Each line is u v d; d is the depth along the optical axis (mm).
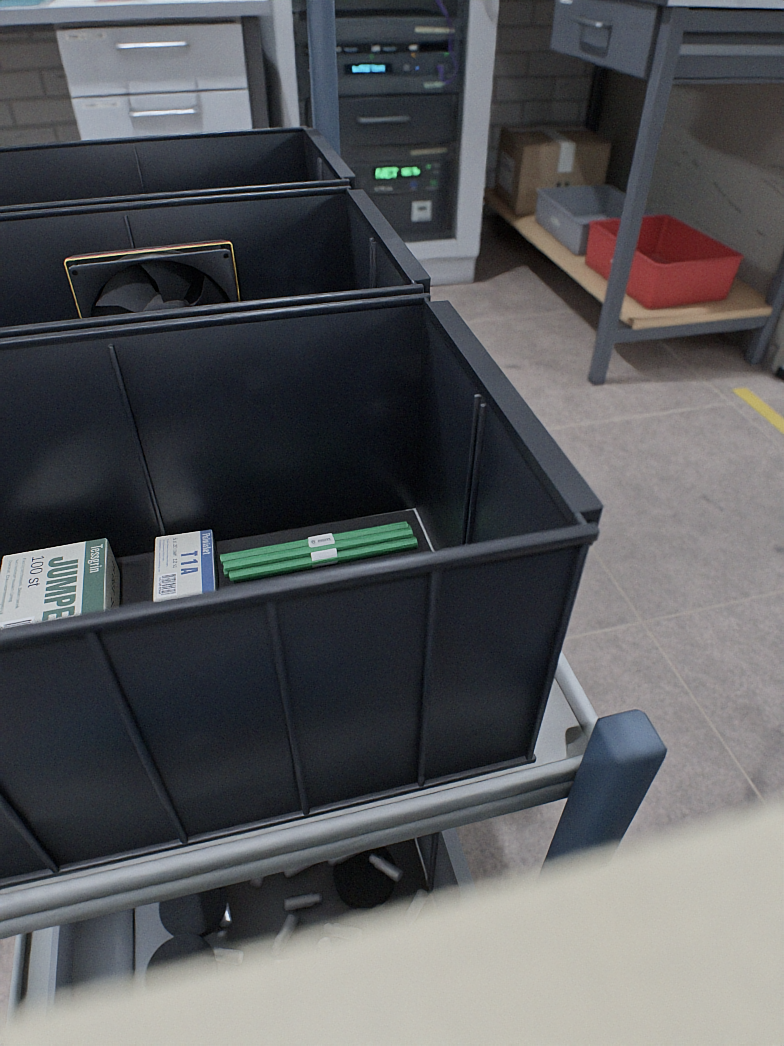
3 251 510
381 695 277
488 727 316
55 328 359
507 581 251
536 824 934
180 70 1556
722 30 1316
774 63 1415
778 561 1323
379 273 481
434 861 648
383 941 55
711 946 55
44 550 411
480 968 54
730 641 1174
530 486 284
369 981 53
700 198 2055
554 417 1694
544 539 238
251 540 464
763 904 57
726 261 1737
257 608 226
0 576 394
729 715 1064
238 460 427
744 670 1129
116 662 226
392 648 259
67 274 533
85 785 266
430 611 246
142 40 1501
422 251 2169
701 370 1882
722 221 1983
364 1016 51
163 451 409
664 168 2192
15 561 403
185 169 702
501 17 2227
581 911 57
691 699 1086
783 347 1844
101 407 381
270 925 677
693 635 1184
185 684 242
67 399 373
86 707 236
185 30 1510
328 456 443
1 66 1977
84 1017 51
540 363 1898
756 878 59
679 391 1796
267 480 442
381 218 489
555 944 55
